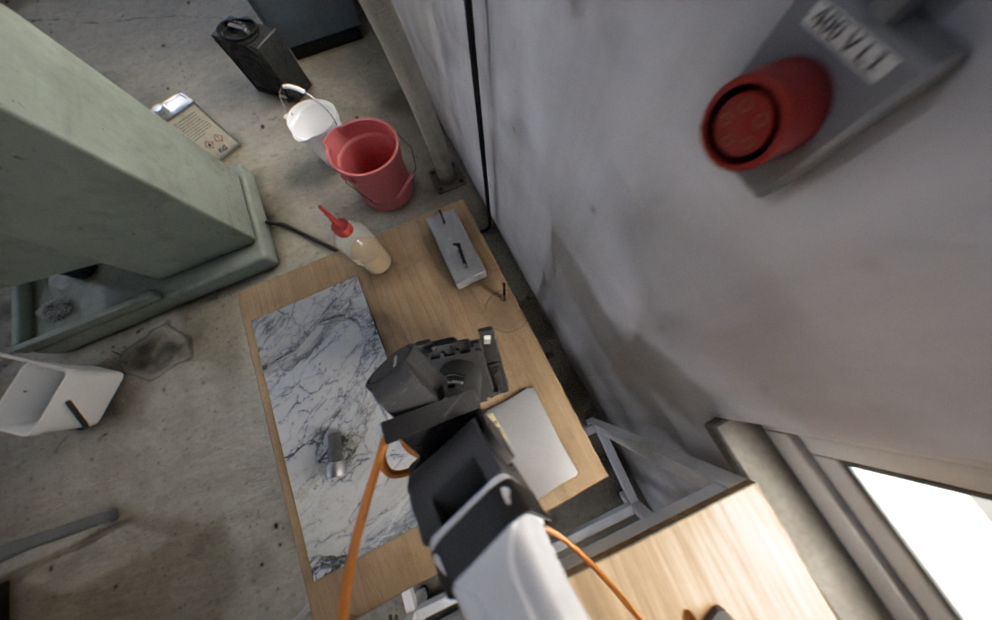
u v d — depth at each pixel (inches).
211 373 50.94
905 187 7.70
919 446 9.88
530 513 7.02
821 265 10.21
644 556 15.44
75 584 42.58
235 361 51.47
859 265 9.26
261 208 58.86
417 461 9.90
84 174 33.91
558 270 35.85
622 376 31.67
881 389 10.17
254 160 63.88
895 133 7.47
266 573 42.64
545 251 37.27
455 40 34.03
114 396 50.06
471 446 8.39
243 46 58.33
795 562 15.27
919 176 7.41
